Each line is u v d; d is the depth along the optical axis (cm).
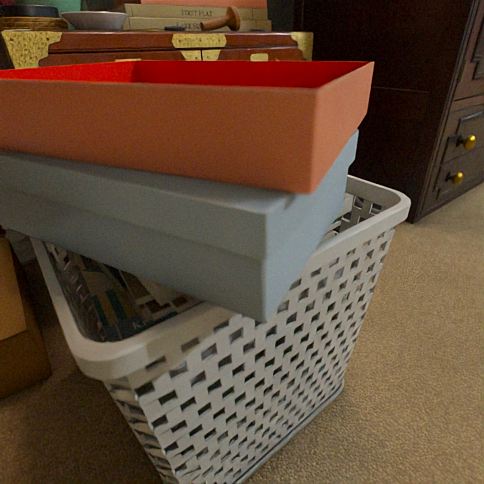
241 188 16.6
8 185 24.0
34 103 19.6
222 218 15.6
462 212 101.2
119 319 28.3
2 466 41.7
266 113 14.5
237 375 27.3
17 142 22.0
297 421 43.8
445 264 77.9
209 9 65.5
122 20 51.3
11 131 21.7
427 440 43.8
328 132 16.4
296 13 101.6
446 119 80.9
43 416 47.3
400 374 52.5
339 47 94.7
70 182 20.1
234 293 18.5
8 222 28.2
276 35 66.3
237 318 23.2
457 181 94.5
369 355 55.7
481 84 85.9
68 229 23.9
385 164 95.9
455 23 70.4
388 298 67.9
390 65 85.0
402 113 86.2
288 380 34.9
